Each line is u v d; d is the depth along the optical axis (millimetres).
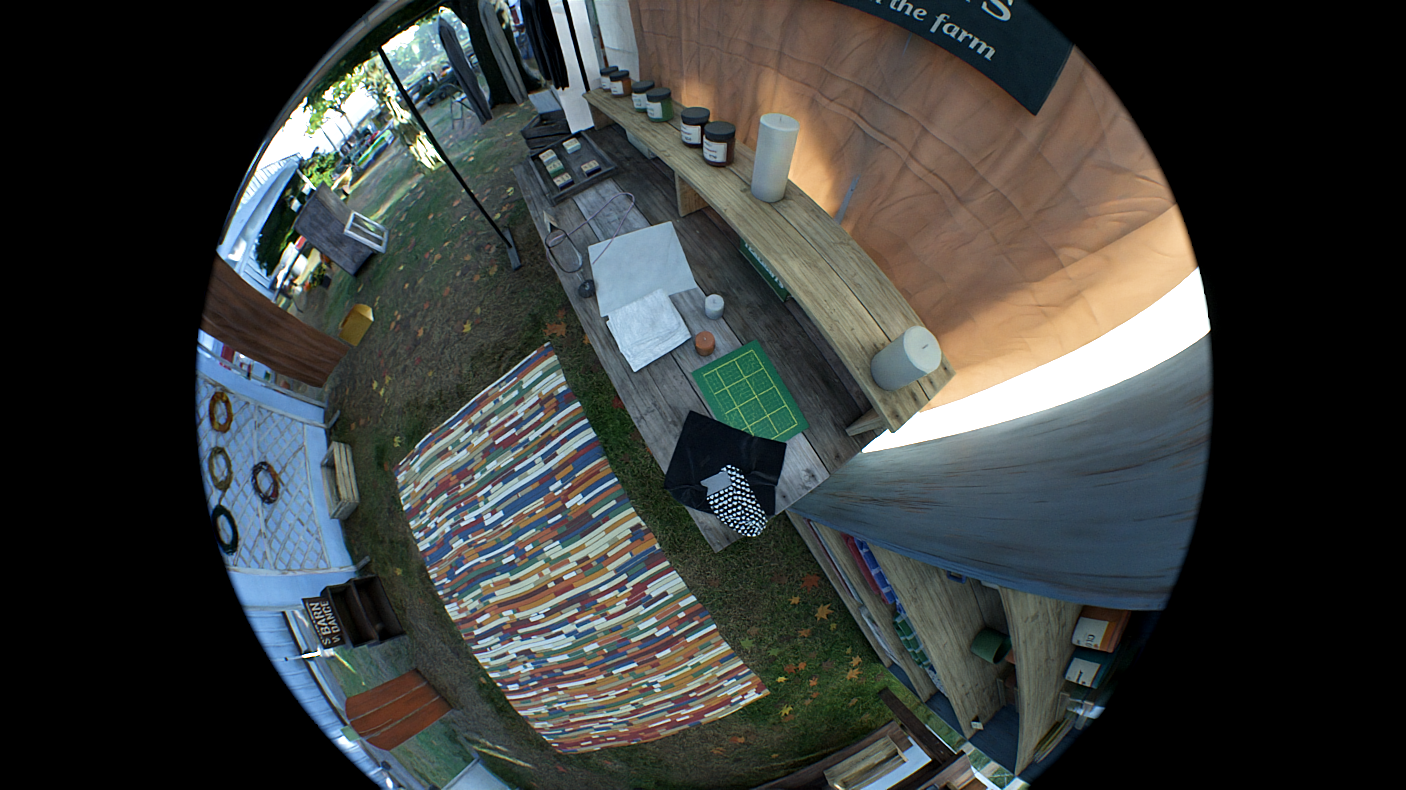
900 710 818
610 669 1145
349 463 1338
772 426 700
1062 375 344
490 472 1396
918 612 482
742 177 646
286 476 760
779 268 575
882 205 556
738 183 640
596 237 843
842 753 765
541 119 1849
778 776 880
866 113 415
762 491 662
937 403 740
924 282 588
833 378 729
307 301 1918
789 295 751
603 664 1152
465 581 1235
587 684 1110
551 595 1246
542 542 1315
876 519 558
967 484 403
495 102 2515
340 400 1500
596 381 1510
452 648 1097
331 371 1428
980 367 546
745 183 640
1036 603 168
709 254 818
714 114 825
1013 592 179
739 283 793
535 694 1063
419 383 1524
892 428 499
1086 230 165
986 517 293
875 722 978
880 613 788
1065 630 138
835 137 536
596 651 1172
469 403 1488
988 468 384
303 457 1034
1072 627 135
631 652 1177
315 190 736
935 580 499
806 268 576
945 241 464
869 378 520
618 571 1287
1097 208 122
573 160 946
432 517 1320
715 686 1124
